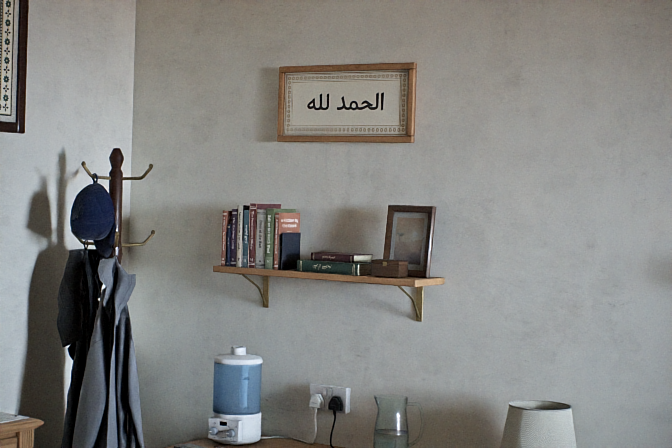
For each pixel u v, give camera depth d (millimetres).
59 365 4647
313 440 4491
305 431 4509
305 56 4505
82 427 4258
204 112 4742
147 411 4891
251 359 4374
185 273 4791
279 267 4362
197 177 4760
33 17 4472
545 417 3773
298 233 4433
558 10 4004
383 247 4340
